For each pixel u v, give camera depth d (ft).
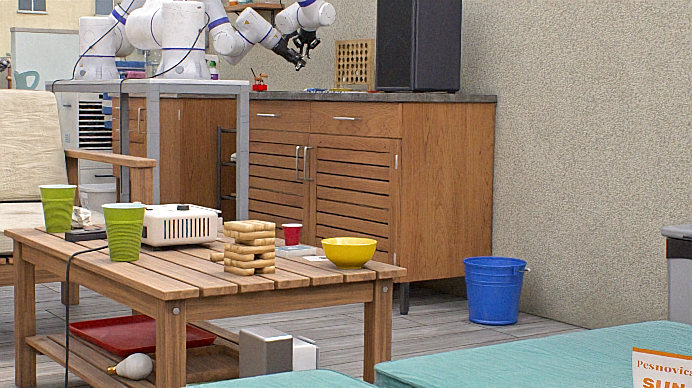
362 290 7.448
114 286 7.393
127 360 7.868
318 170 13.946
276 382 5.021
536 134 12.638
